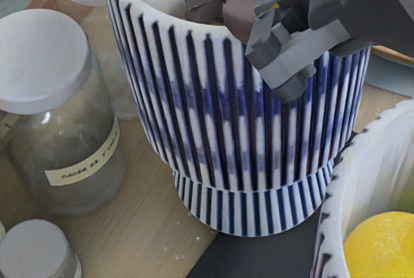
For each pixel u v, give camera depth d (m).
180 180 0.661
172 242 0.662
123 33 0.468
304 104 0.479
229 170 0.534
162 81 0.472
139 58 0.475
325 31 0.279
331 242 0.350
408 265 0.385
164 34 0.427
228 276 0.640
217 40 0.418
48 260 0.588
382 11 0.246
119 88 0.753
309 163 0.551
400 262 0.386
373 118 0.720
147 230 0.670
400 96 0.731
